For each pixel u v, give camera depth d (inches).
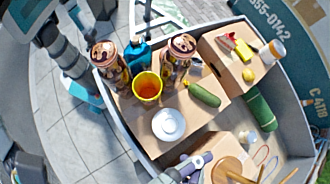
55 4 6.72
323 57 43.49
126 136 14.82
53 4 6.32
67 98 33.80
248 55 24.15
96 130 35.92
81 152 31.59
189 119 18.47
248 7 64.97
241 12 71.16
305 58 53.41
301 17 43.18
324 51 41.52
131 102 16.48
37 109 26.10
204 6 66.77
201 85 20.41
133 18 32.98
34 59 27.54
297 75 62.77
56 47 11.39
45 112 28.06
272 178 33.99
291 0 41.83
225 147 20.80
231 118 34.14
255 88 33.04
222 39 22.54
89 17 42.98
